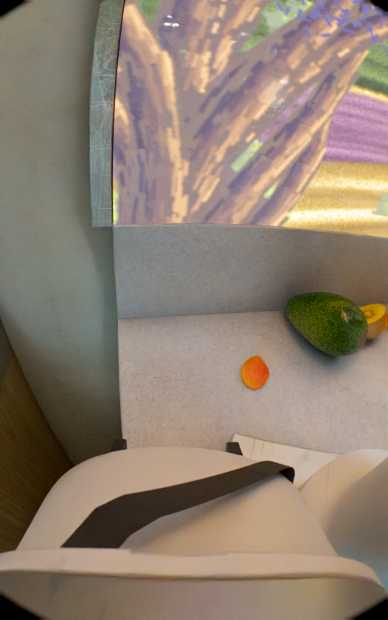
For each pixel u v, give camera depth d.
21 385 0.424
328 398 0.302
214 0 0.164
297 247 0.348
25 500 0.334
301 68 0.217
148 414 0.272
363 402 0.299
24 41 0.171
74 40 0.187
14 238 0.305
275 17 0.179
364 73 0.219
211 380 0.311
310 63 0.213
